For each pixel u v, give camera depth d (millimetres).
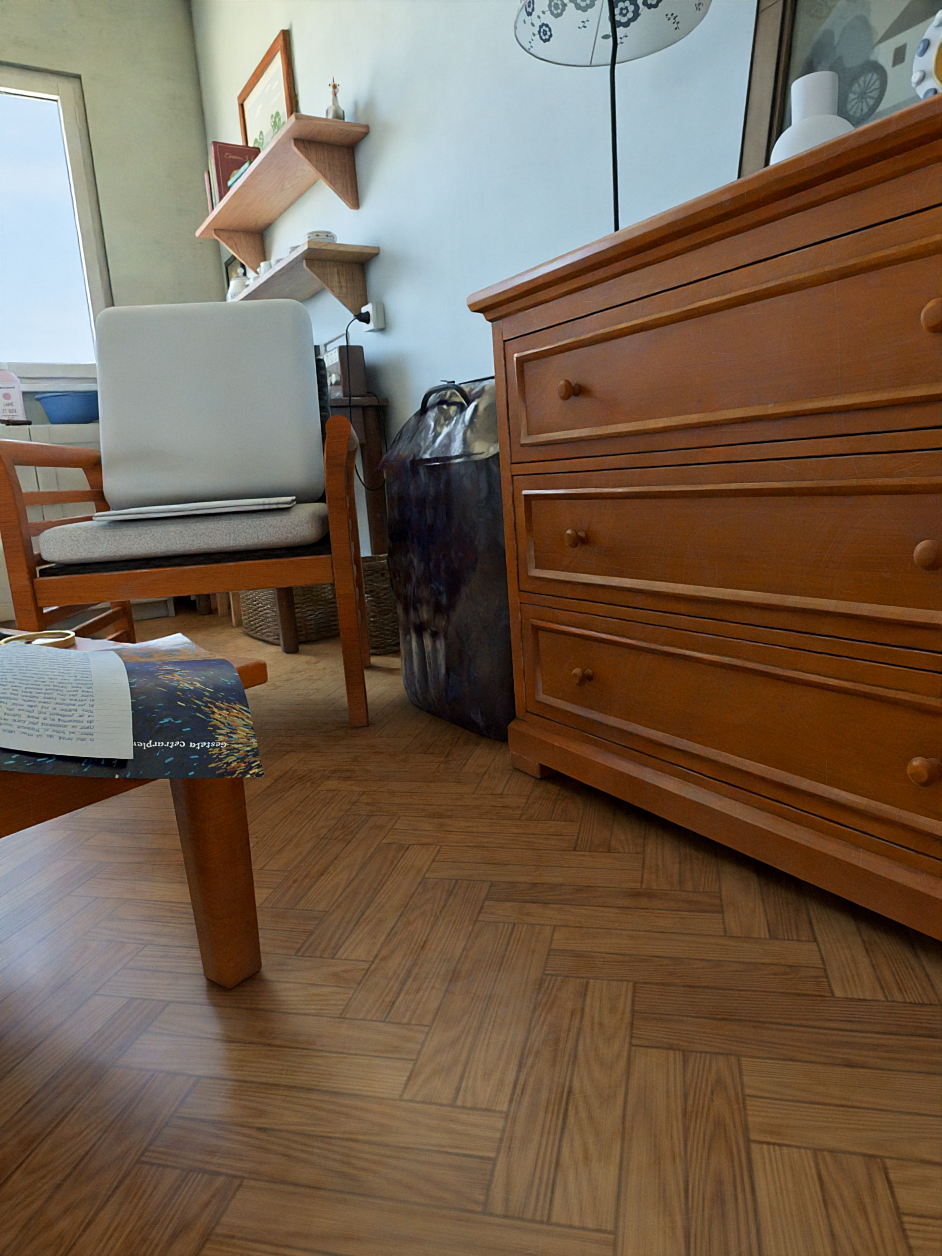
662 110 1409
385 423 2498
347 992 780
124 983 820
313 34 2499
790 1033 683
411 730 1576
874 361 724
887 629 753
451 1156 584
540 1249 509
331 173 2364
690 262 878
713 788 972
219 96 3302
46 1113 652
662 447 957
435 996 764
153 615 3271
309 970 819
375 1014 745
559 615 1181
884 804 783
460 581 1463
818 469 788
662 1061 661
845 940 806
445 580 1510
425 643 1624
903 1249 493
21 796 626
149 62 3375
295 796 1282
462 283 2019
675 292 904
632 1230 518
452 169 1978
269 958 845
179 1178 581
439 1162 579
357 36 2270
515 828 1111
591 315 1025
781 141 976
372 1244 521
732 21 1267
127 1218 552
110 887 1025
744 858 984
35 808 635
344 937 874
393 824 1152
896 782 770
